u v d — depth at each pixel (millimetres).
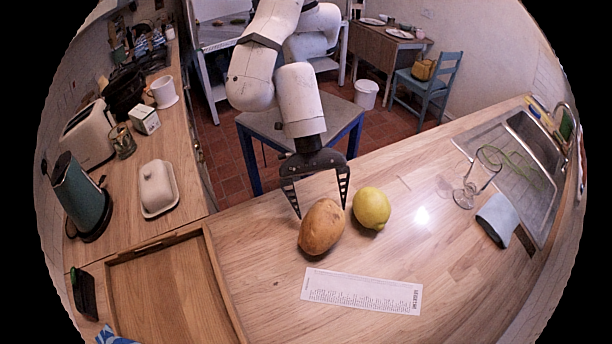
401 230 515
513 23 965
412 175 614
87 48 736
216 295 414
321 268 465
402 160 648
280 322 396
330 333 383
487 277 426
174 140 701
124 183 591
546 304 210
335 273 457
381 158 651
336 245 496
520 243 467
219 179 1784
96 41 873
